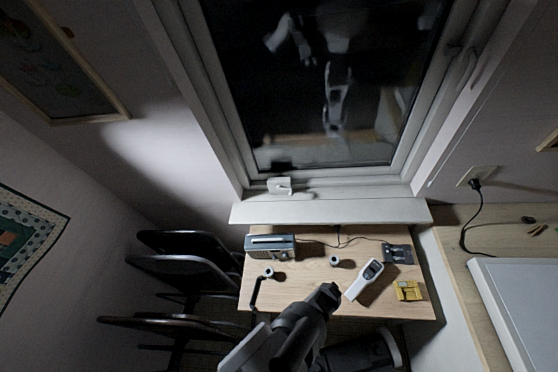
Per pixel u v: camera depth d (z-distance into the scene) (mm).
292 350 293
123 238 1152
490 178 848
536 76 537
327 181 1053
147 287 1301
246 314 1621
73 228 916
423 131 789
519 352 640
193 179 965
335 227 1105
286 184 1022
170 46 585
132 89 628
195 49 624
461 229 928
